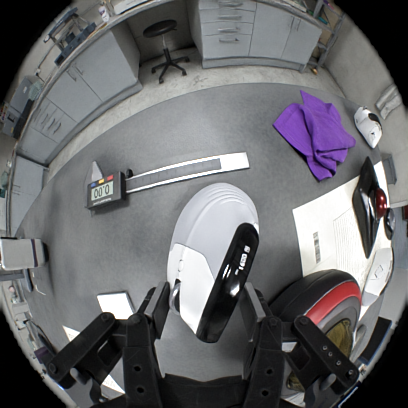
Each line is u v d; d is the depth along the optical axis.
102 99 0.972
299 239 0.133
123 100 1.168
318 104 0.142
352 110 0.142
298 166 0.141
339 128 0.127
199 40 0.829
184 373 0.124
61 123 0.845
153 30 0.599
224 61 1.074
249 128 0.149
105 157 0.159
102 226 0.150
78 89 0.679
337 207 0.132
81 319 0.139
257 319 0.062
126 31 0.625
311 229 0.133
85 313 0.140
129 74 0.878
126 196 0.151
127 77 0.898
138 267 0.143
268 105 0.151
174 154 0.152
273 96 0.152
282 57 0.912
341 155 0.125
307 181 0.139
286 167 0.142
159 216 0.146
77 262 0.149
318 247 0.130
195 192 0.146
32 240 0.113
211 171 0.143
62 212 0.159
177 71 1.155
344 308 0.052
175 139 0.153
